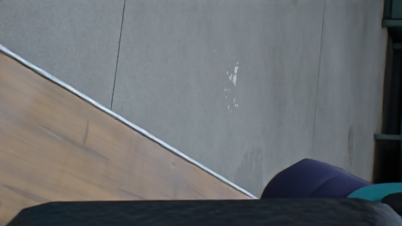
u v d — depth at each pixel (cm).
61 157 39.1
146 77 286.5
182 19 312.9
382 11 684.0
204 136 336.9
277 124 427.6
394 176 715.7
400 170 708.8
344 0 557.0
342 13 552.9
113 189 44.0
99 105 42.8
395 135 662.6
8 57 35.1
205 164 338.8
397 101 727.6
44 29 227.7
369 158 653.9
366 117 637.7
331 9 524.8
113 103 265.3
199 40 328.8
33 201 37.1
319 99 504.6
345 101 569.7
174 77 307.9
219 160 353.2
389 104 728.6
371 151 660.4
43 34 227.4
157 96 295.1
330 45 525.5
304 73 471.7
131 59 275.8
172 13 304.5
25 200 36.5
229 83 361.3
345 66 566.2
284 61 435.3
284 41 434.1
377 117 679.1
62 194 39.3
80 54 245.7
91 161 41.7
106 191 43.3
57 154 38.8
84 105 40.9
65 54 238.1
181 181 52.1
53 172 38.5
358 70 605.3
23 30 218.7
